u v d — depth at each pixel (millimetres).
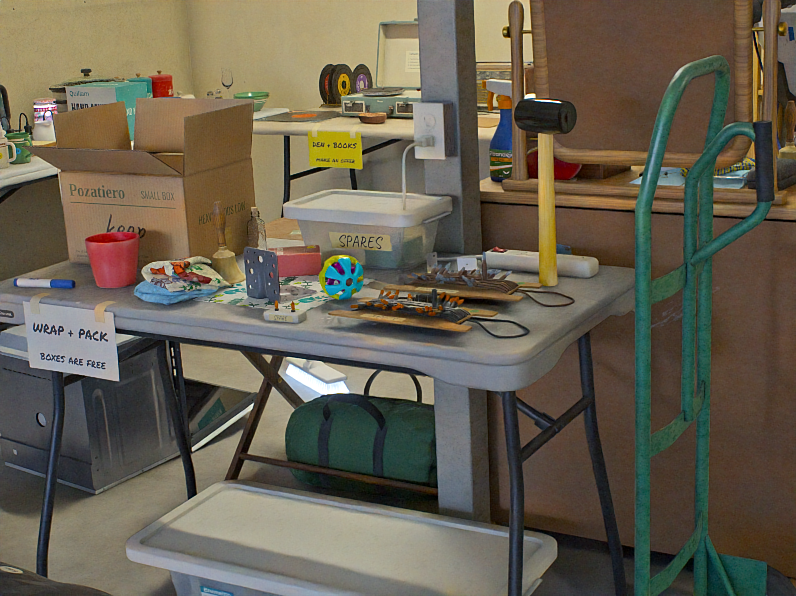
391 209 2584
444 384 2829
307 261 2564
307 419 3369
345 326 2214
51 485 2750
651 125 2604
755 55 4376
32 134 4633
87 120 2807
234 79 5953
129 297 2477
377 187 5709
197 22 5977
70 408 3393
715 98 2185
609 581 2821
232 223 2748
